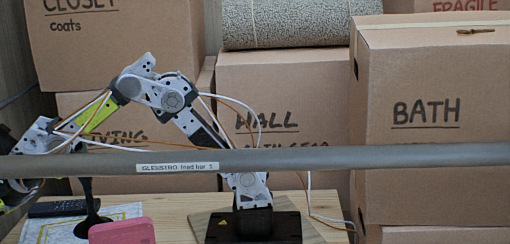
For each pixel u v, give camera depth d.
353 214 1.275
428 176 0.948
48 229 1.250
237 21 1.372
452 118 0.909
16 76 1.450
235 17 1.373
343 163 0.811
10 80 1.417
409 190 0.962
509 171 0.933
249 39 1.388
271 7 1.377
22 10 1.496
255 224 1.129
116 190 1.448
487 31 0.938
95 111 0.954
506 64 0.872
